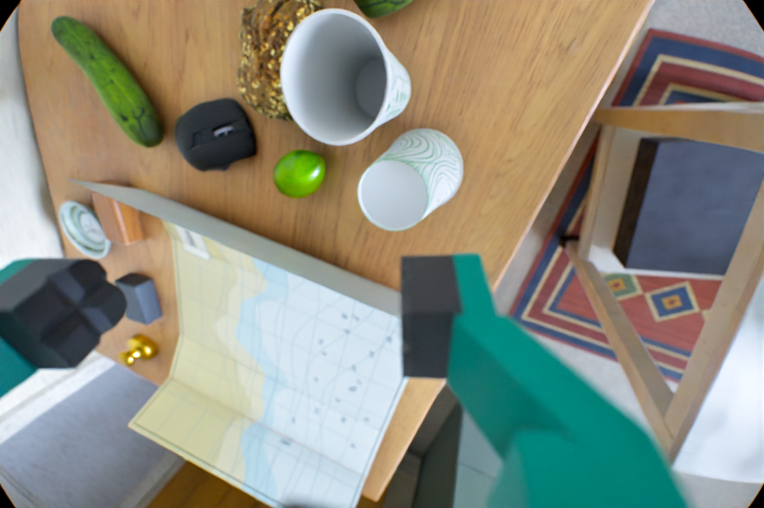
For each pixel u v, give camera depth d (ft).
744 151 1.955
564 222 3.418
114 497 4.284
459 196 1.067
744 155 1.963
